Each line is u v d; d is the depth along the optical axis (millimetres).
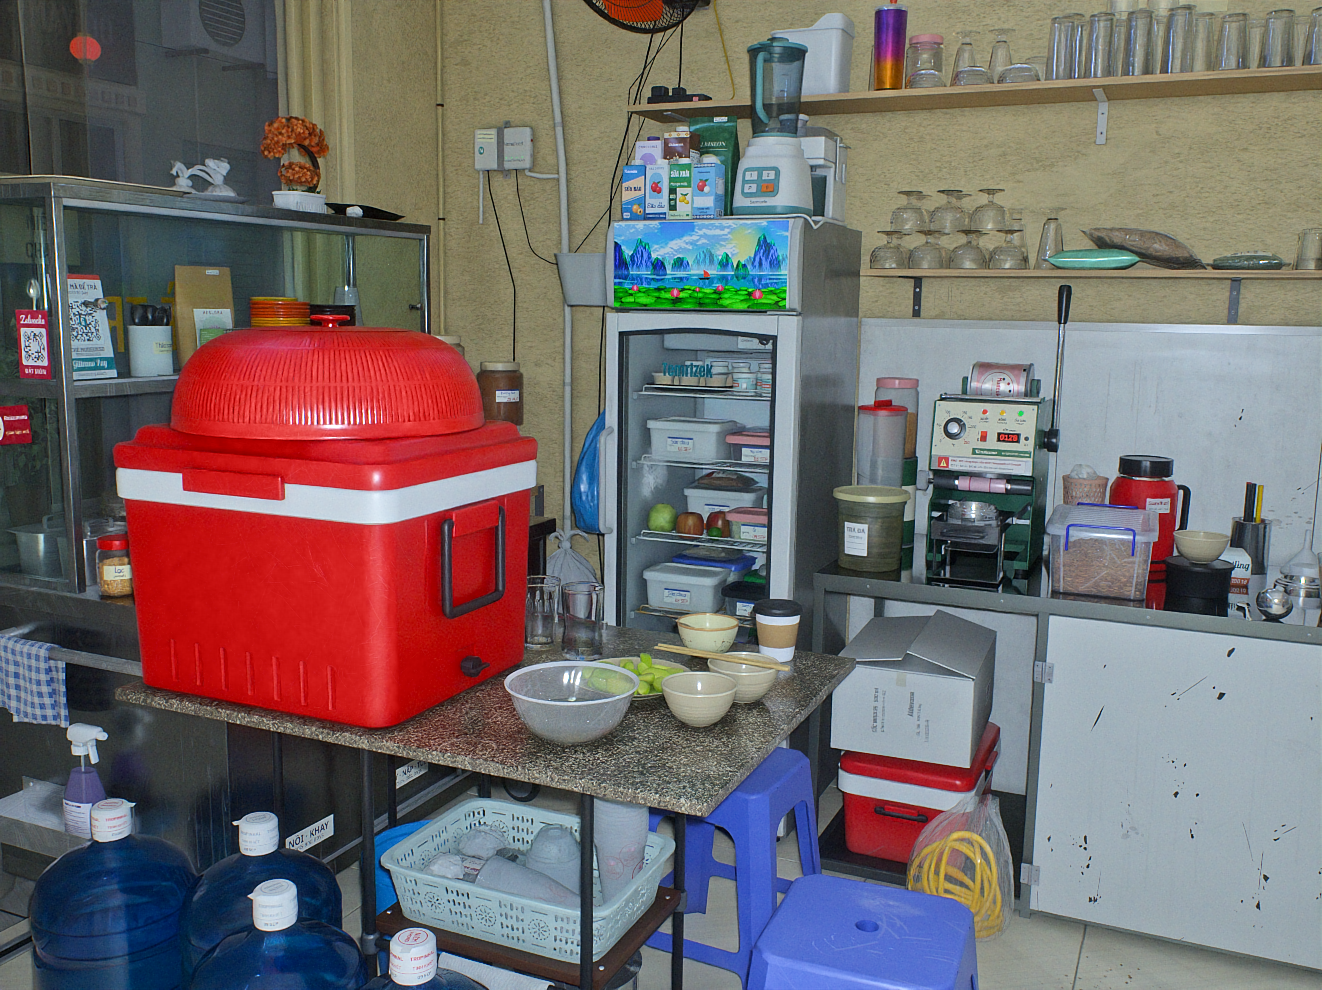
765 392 2980
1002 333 3172
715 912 2734
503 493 1956
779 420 2856
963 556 3031
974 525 2678
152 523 1863
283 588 1775
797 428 2876
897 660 2886
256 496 1743
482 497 1899
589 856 1770
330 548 1725
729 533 3140
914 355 3275
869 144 3259
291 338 1784
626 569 3139
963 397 2899
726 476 3284
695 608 3145
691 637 2116
